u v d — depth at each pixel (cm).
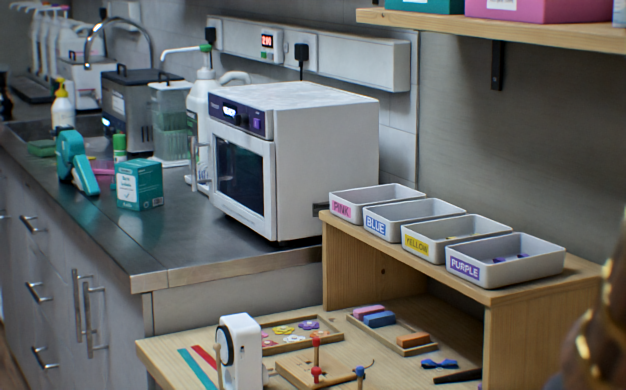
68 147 229.2
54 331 253.4
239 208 194.1
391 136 198.6
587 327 55.9
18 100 372.1
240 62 266.5
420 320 179.0
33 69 420.9
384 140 201.3
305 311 184.0
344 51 203.4
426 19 147.6
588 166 148.3
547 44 123.5
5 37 428.3
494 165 169.6
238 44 255.0
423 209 172.2
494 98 167.3
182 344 169.0
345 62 203.6
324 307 183.8
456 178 180.6
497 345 137.4
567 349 58.3
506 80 163.8
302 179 181.6
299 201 182.4
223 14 272.3
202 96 238.9
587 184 149.0
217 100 197.7
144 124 266.4
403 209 170.4
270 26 235.5
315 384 146.0
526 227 163.7
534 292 137.9
